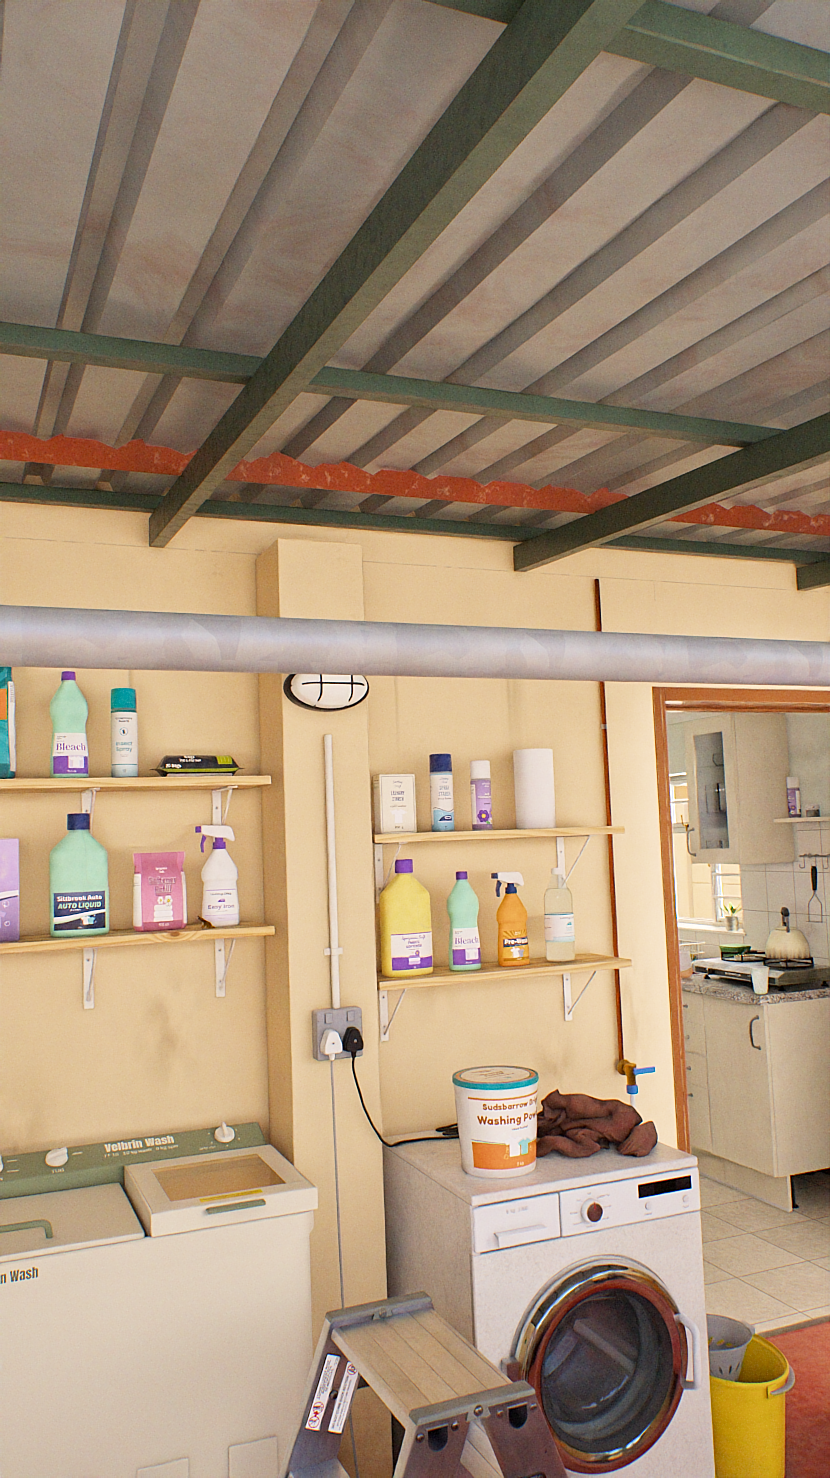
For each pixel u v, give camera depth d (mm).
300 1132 2672
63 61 1135
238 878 2903
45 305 1715
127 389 2087
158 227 1478
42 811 2730
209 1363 2210
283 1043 2742
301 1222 2302
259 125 1251
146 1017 2780
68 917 2585
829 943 5121
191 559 2934
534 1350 2368
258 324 1797
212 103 1209
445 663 510
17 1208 2361
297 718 2766
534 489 2815
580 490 2874
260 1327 2256
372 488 2652
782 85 1110
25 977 2679
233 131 1262
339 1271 2677
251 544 3002
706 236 1524
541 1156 2660
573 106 1223
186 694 2895
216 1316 2224
